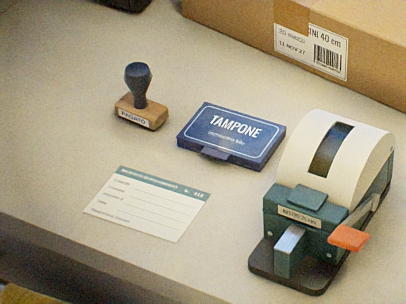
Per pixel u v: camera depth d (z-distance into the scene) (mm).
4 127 1234
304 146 1076
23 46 1346
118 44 1352
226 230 1120
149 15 1398
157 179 1173
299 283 1054
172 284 1074
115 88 1288
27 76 1303
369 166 1074
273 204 1060
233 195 1158
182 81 1299
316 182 1064
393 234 1118
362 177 1063
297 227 1058
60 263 1165
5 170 1182
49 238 1125
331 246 1057
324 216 1044
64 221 1126
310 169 1078
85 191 1159
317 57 1293
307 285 1052
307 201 1053
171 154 1204
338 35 1254
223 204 1147
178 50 1344
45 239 1129
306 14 1266
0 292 1162
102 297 1167
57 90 1284
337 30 1251
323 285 1052
